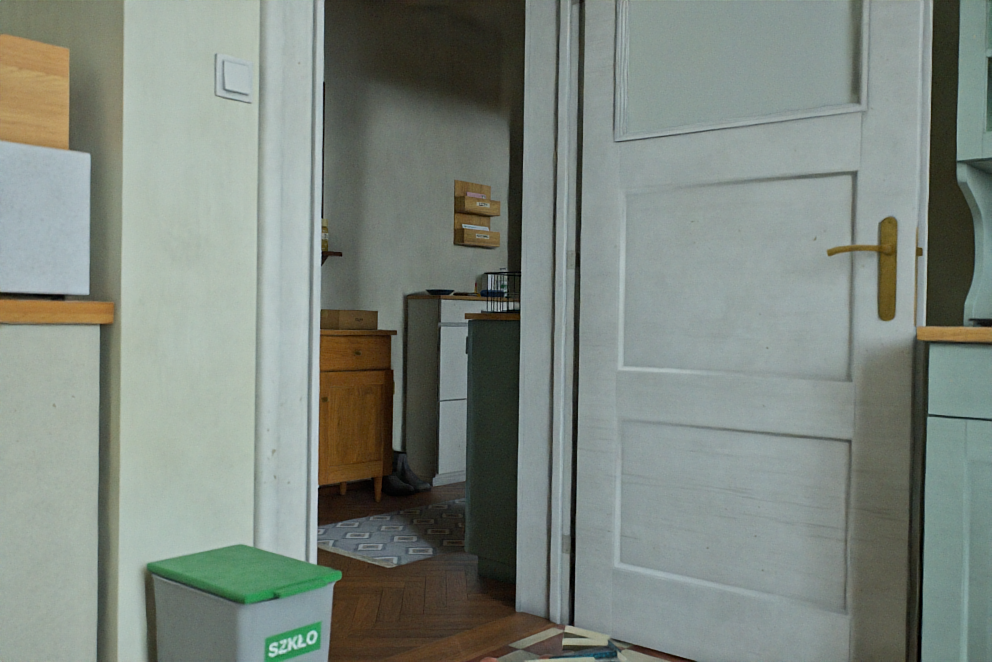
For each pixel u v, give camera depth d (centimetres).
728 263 236.4
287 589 156.4
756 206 231.6
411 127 500.5
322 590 164.1
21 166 161.2
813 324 222.5
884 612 210.9
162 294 175.9
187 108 178.9
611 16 256.8
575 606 264.7
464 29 529.3
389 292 491.4
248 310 190.0
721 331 237.6
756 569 231.8
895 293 208.8
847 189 217.4
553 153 272.1
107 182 173.5
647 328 251.3
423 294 510.0
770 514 229.4
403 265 498.4
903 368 208.2
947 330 186.8
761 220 230.8
